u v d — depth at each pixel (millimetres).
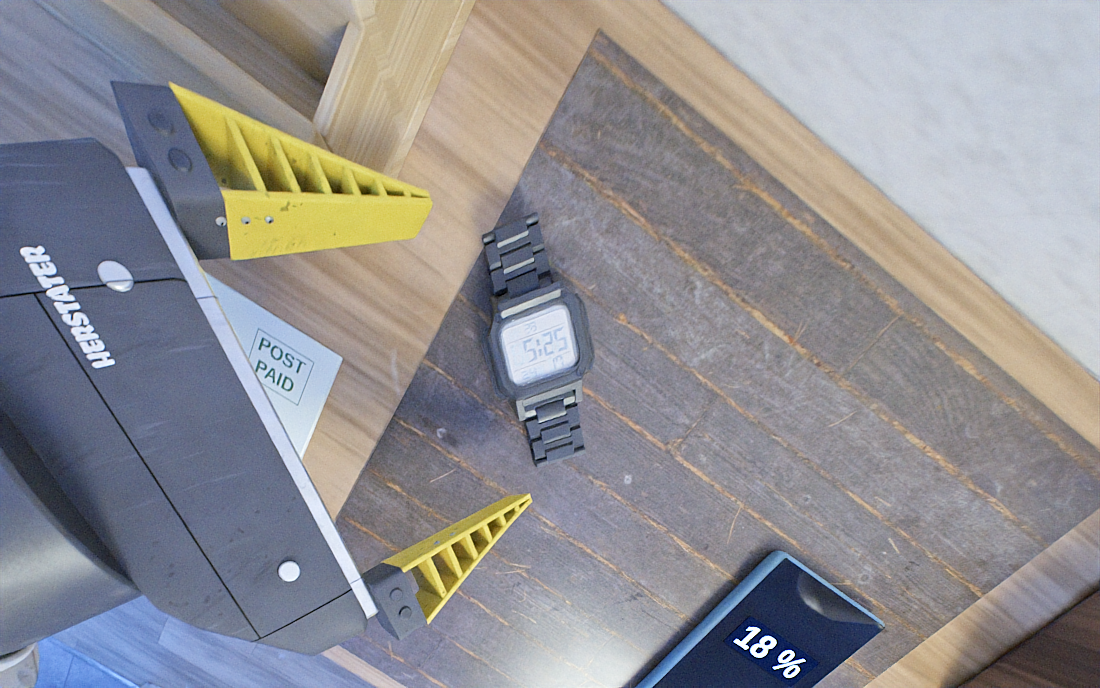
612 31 137
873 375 160
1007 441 162
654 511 187
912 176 138
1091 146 108
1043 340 151
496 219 158
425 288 169
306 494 109
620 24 136
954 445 164
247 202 92
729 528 185
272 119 112
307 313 177
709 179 146
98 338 77
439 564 144
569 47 140
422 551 130
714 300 158
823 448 170
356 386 185
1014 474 165
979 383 157
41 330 73
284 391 186
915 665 198
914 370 158
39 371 73
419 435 187
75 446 76
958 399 159
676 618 203
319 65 134
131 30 115
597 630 210
